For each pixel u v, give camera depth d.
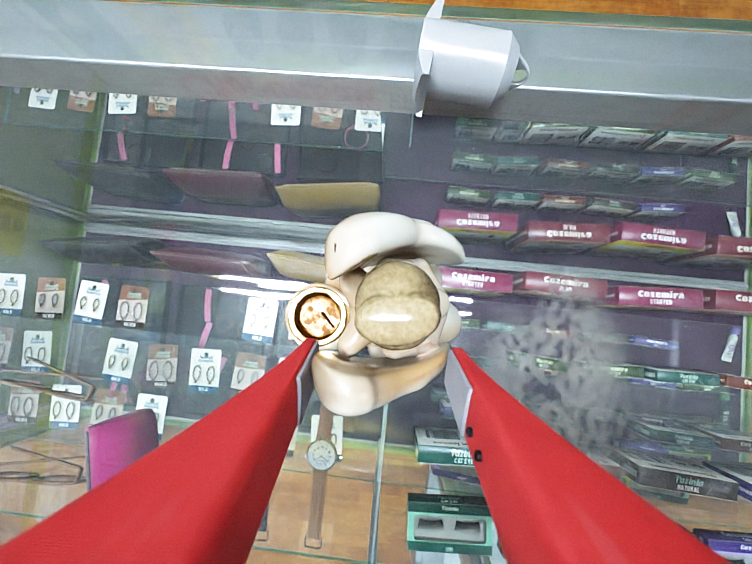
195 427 0.060
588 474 0.054
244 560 0.053
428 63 0.153
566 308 0.176
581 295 0.177
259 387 0.075
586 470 0.055
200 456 0.053
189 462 0.052
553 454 0.059
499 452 0.063
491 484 0.066
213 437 0.057
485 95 0.165
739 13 1.143
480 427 0.074
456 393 0.093
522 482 0.054
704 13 1.148
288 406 0.075
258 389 0.074
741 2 1.145
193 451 0.054
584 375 0.174
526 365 0.175
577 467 0.056
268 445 0.062
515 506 0.055
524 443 0.061
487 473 0.068
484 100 0.168
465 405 0.084
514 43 0.154
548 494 0.050
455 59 0.155
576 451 0.060
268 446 0.062
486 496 0.068
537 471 0.055
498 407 0.073
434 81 0.164
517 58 0.156
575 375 0.174
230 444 0.056
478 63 0.155
